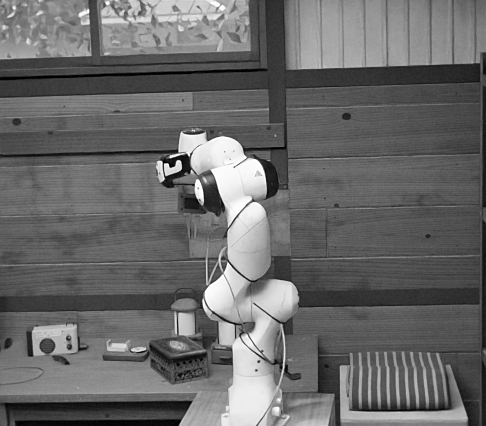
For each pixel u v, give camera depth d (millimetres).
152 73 3694
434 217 3620
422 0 3588
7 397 3214
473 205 3605
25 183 3697
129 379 3308
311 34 3633
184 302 3527
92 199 3691
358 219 3639
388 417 3204
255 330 2754
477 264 3637
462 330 3683
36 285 3760
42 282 3756
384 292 3675
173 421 3816
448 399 3224
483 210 2939
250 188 2626
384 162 3598
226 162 2676
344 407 3300
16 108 3652
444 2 3584
